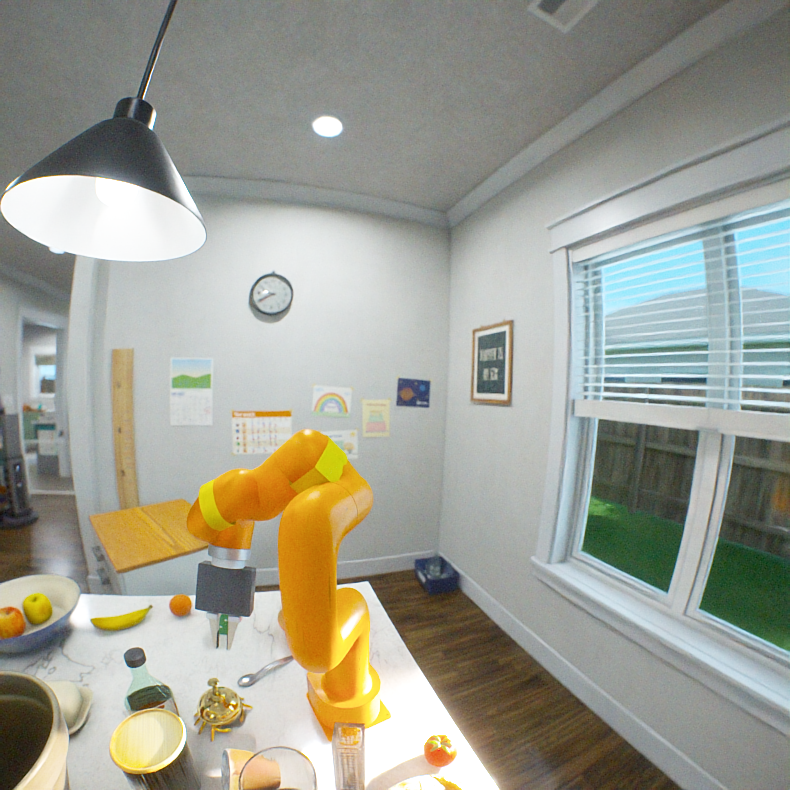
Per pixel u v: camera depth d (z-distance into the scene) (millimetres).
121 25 728
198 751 398
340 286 2434
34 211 301
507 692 1451
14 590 582
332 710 482
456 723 1276
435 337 2735
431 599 2372
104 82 967
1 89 789
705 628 949
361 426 2592
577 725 1182
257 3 776
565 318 1596
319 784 379
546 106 1285
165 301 2017
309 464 481
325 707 488
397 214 2510
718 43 640
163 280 1994
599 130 1242
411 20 892
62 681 402
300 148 1747
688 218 956
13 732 248
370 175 2075
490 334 2227
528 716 1280
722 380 980
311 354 2413
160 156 320
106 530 1400
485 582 2246
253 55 1022
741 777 602
